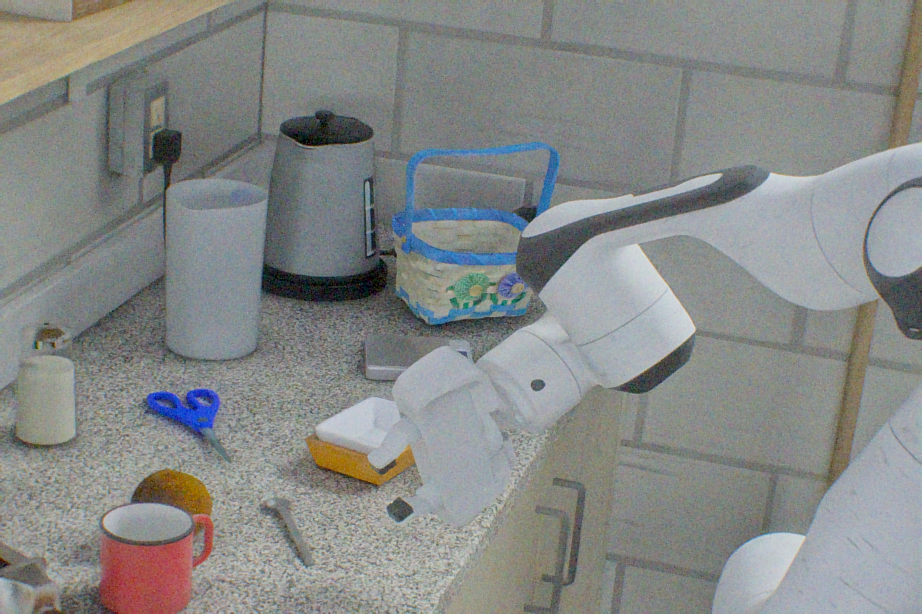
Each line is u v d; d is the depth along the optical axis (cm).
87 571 181.5
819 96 263.0
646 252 277.6
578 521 239.7
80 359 228.5
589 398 252.9
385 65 278.3
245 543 189.1
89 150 233.6
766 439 282.8
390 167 283.7
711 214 156.0
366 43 277.9
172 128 256.1
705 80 266.5
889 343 272.6
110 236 244.1
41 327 202.2
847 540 137.3
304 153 246.2
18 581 167.7
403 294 249.6
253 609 177.4
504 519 204.1
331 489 201.6
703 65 265.9
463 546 192.0
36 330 201.8
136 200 249.6
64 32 181.4
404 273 248.6
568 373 174.5
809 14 259.5
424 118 279.6
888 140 262.5
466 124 278.1
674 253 276.5
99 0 189.5
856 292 150.9
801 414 280.0
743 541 289.7
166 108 240.2
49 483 197.8
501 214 256.9
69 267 231.9
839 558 137.2
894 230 134.6
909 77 253.0
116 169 238.0
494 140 277.9
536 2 269.0
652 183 273.7
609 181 275.4
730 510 288.5
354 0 276.1
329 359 234.4
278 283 252.3
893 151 147.9
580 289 166.8
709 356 280.7
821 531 139.1
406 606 180.0
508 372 173.3
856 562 136.7
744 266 155.9
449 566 187.9
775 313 275.6
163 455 206.0
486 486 179.5
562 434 239.0
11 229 218.2
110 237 244.2
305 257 251.1
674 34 265.4
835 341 274.7
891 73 259.2
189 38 256.2
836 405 278.1
